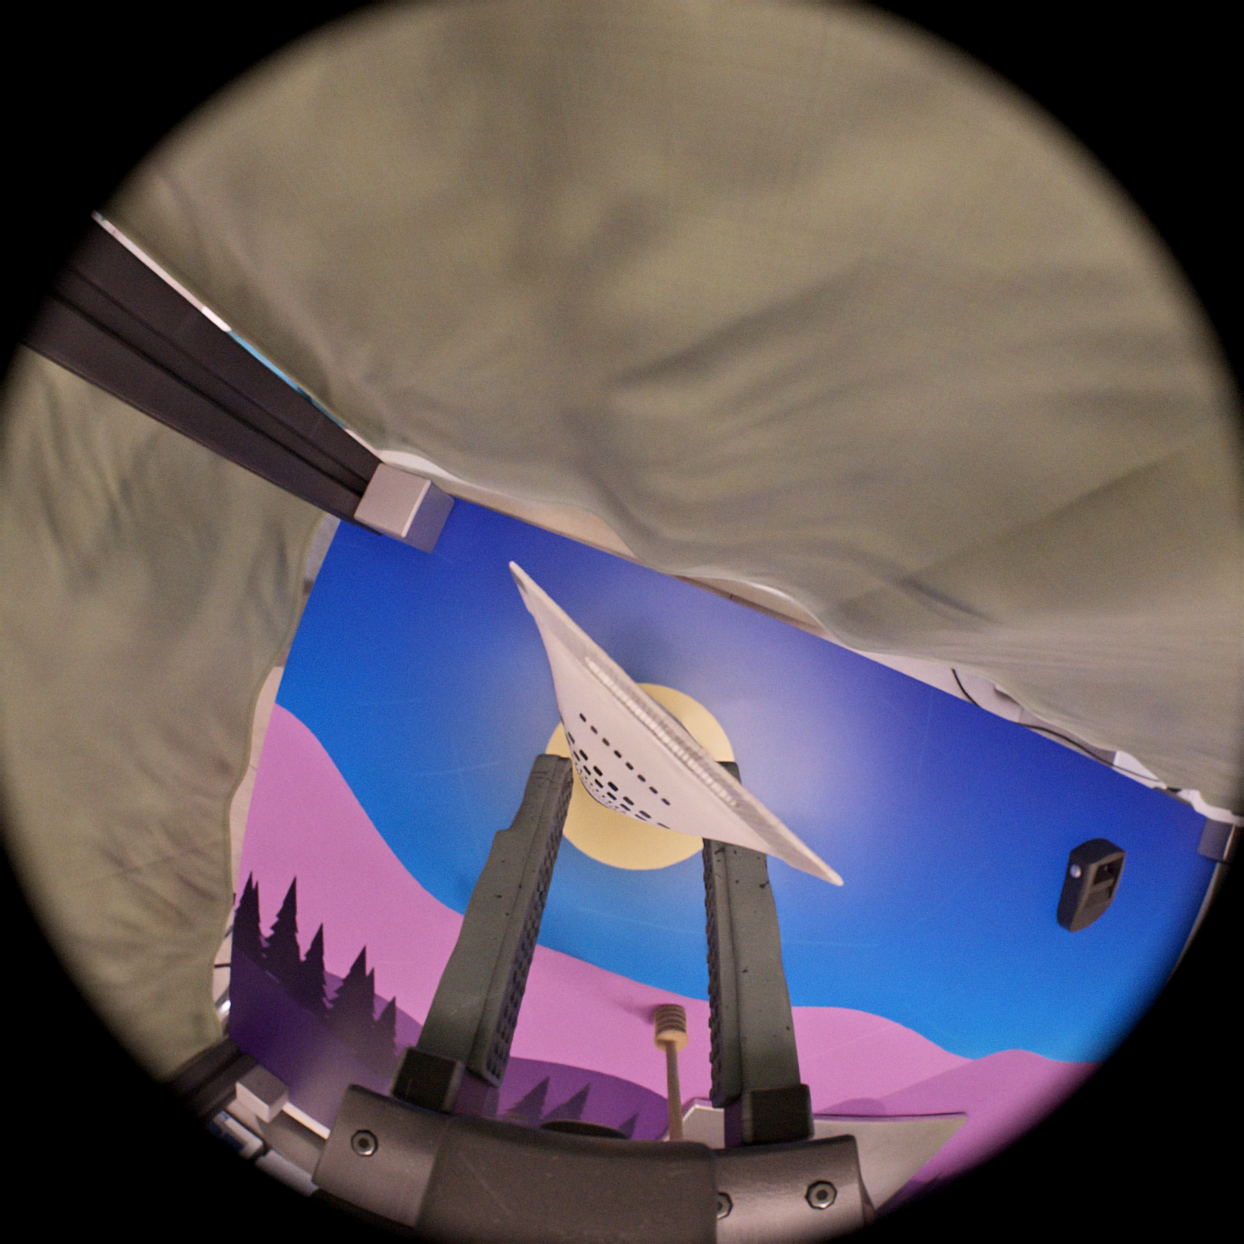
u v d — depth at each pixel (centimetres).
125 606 13.6
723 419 9.2
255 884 24.1
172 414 10.5
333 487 20.7
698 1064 20.7
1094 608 7.9
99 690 13.4
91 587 11.5
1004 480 7.7
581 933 22.6
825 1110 19.0
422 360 12.5
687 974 21.8
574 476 20.5
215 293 11.2
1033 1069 17.0
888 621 17.4
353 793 24.6
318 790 24.7
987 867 21.0
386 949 23.0
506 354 11.8
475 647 25.2
